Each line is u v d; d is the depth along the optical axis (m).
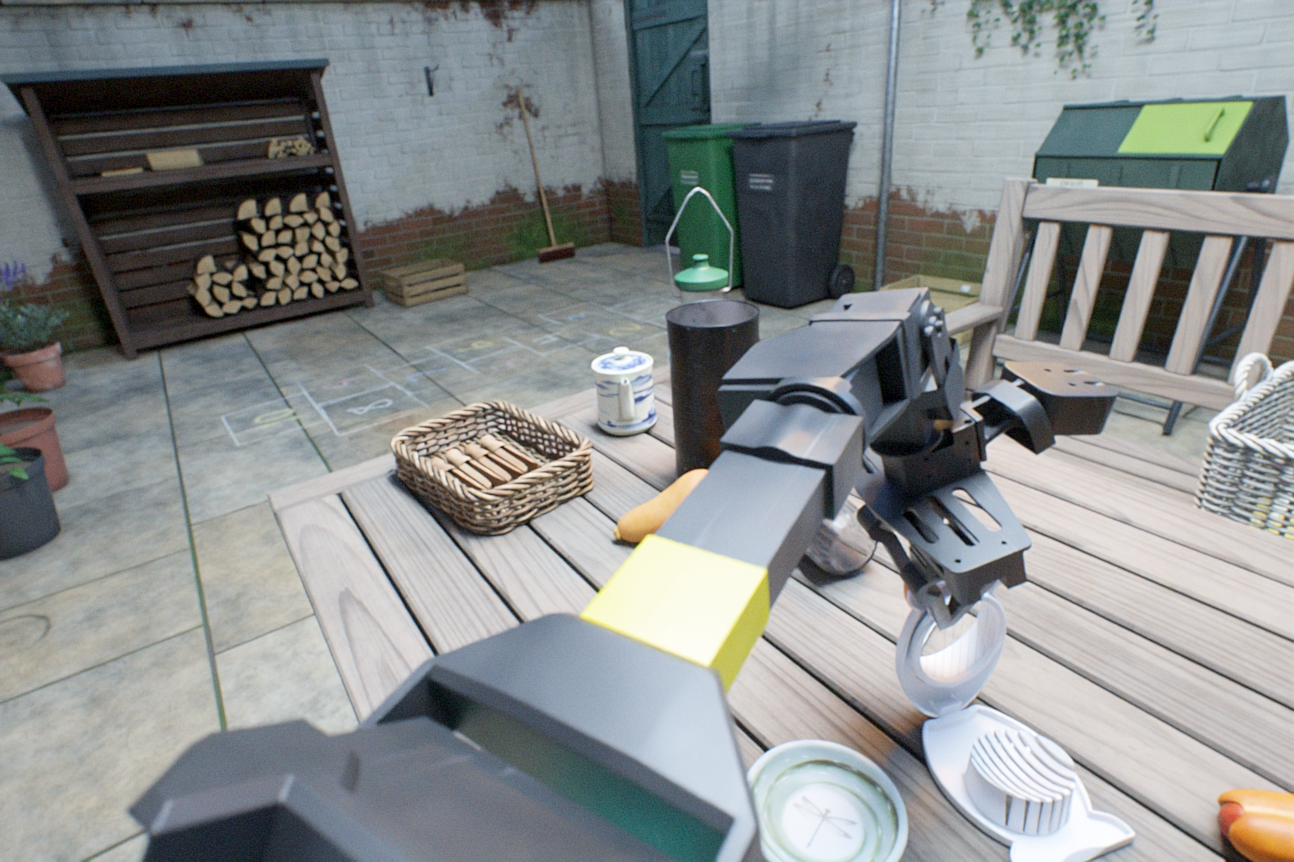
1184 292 2.801
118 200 4.217
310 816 0.129
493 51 5.196
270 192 4.678
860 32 3.640
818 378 0.286
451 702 0.197
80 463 2.825
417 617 0.654
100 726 1.541
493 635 0.203
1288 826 0.384
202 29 4.229
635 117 5.433
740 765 0.159
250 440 2.895
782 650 0.581
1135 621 0.571
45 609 1.950
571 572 0.694
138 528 2.315
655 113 5.250
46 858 1.265
